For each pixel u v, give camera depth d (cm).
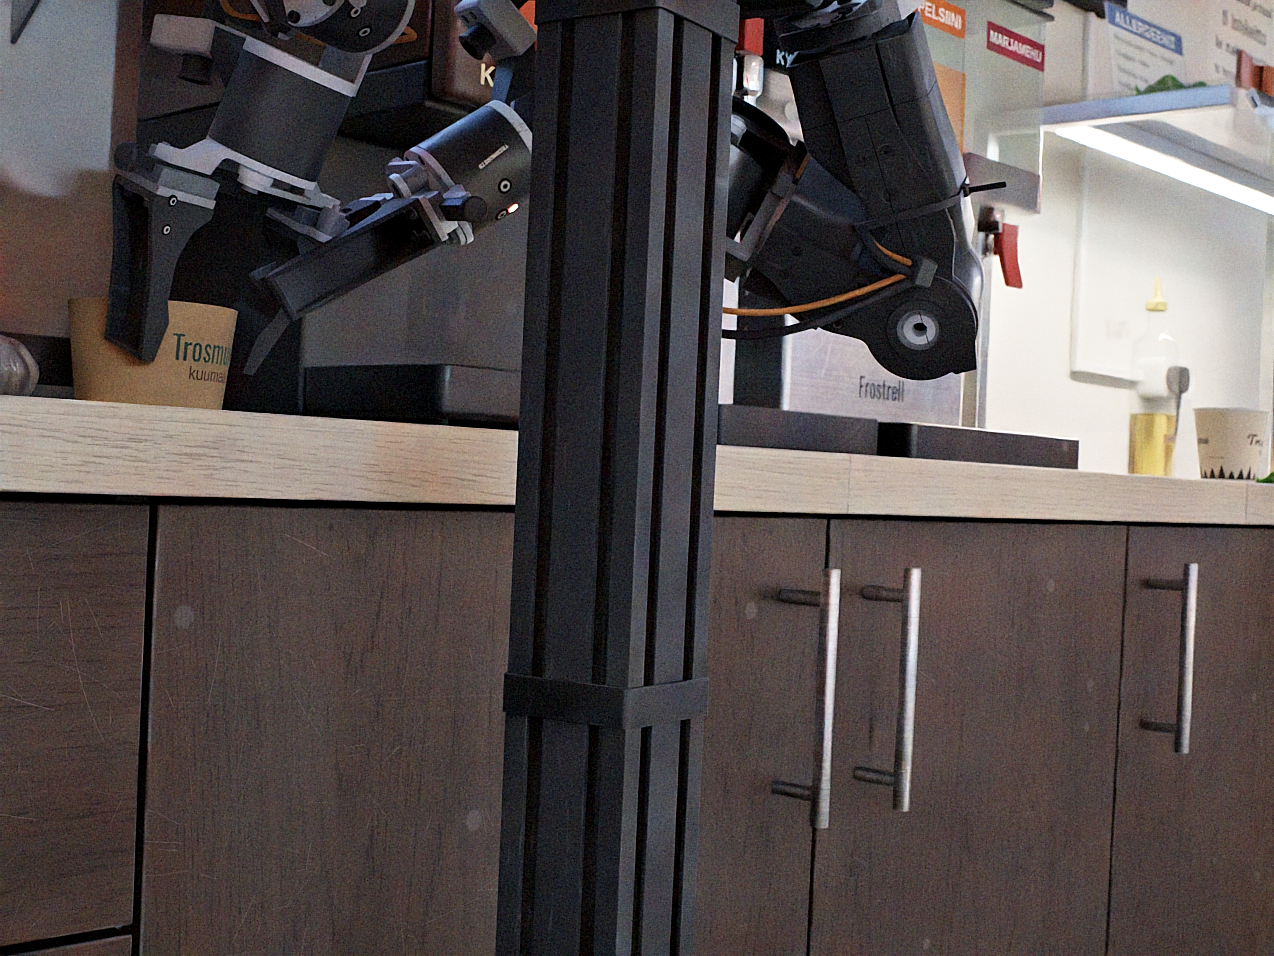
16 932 73.1
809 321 85.7
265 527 82.0
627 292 66.9
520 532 69.5
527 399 69.5
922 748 124.8
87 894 75.6
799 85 84.9
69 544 74.4
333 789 85.5
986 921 132.4
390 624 87.8
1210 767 161.8
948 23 154.5
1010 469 126.8
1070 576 140.2
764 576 110.4
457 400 106.4
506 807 69.6
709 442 70.9
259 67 78.0
